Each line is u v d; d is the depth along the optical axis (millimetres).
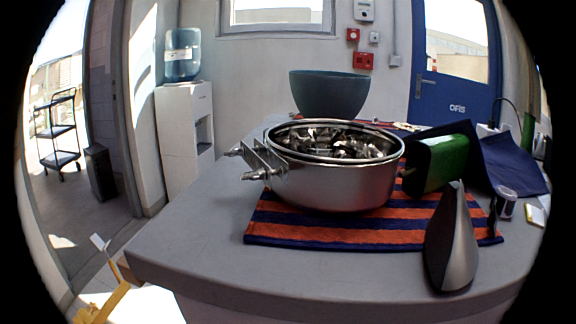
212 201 298
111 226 1675
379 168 242
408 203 289
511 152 469
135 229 1689
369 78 519
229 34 1921
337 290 180
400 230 241
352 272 197
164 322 1006
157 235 232
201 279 189
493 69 1588
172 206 283
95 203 1942
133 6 1287
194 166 1847
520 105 1429
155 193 1895
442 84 1777
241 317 233
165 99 1706
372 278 189
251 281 188
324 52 1758
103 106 2299
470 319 187
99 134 2441
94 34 2020
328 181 242
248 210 284
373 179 244
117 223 1723
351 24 1644
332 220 261
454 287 150
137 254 202
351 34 1628
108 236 1559
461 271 153
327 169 238
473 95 1732
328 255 218
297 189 259
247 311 193
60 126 2478
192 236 236
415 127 617
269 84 1918
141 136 1676
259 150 297
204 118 2007
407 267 196
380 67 1713
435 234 200
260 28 1843
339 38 1699
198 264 201
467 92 1739
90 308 811
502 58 1494
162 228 243
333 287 183
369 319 172
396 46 1631
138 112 1610
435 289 167
